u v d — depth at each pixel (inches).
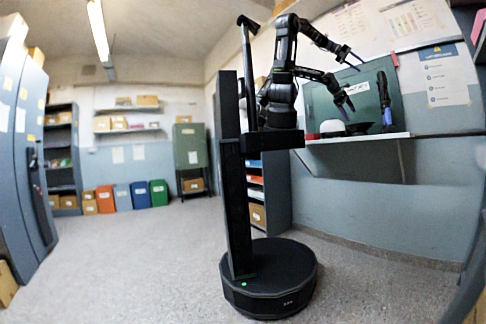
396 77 32.75
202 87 146.96
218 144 30.82
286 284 27.07
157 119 125.66
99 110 95.16
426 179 29.20
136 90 115.60
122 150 110.16
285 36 23.93
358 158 46.04
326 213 56.44
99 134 96.27
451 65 19.85
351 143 47.70
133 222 80.55
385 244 37.67
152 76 122.34
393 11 28.28
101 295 26.09
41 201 36.37
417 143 31.13
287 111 27.09
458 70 18.55
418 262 27.54
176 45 116.42
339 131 43.13
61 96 72.52
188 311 28.39
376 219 40.97
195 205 113.64
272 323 25.10
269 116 28.63
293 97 26.82
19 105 24.74
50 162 69.24
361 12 36.45
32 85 31.10
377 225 40.54
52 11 34.30
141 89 117.83
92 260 40.05
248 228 30.57
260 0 60.98
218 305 31.11
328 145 54.77
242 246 30.27
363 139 32.28
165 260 49.22
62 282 23.39
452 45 17.89
